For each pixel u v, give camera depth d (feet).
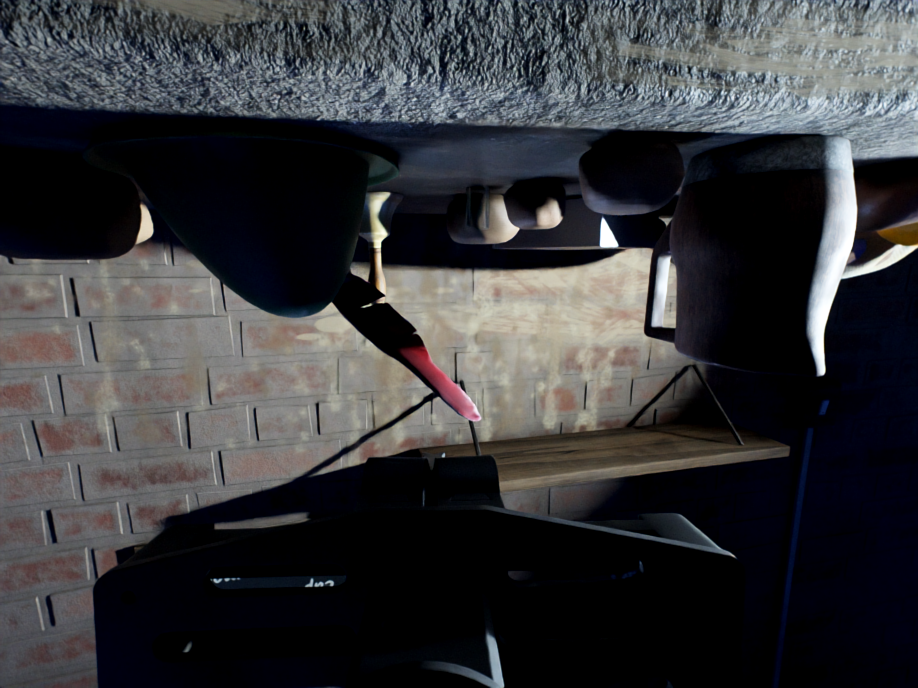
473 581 0.357
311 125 1.007
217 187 1.081
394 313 1.494
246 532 0.410
